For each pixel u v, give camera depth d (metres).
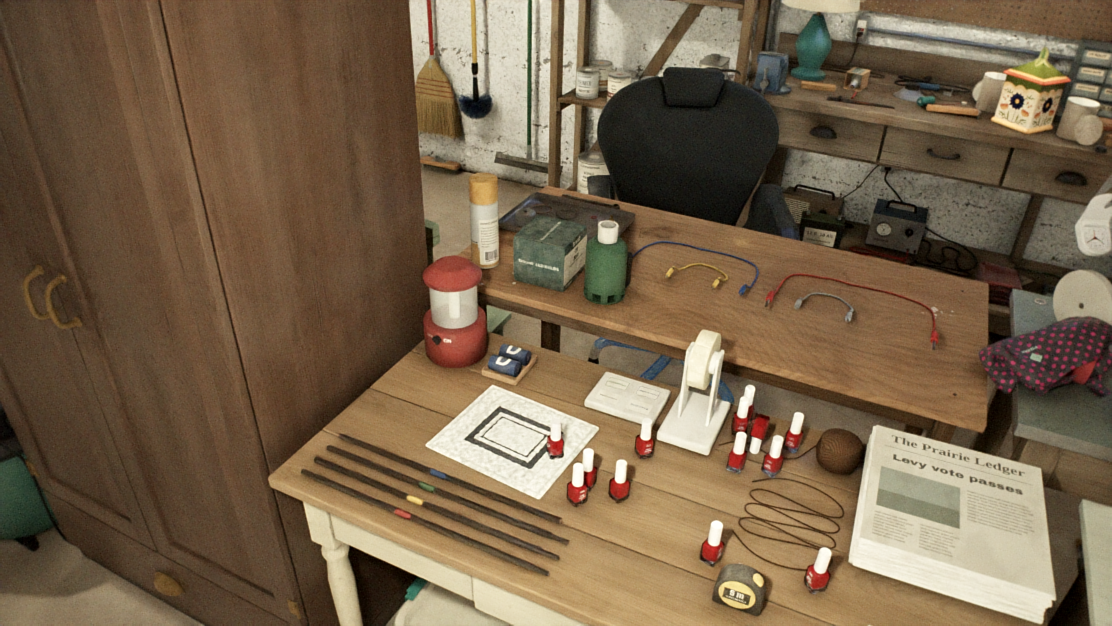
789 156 3.656
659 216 2.074
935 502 1.227
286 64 1.189
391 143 1.487
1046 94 2.580
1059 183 2.637
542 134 4.196
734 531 1.259
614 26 3.726
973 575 1.114
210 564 1.692
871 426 2.686
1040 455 1.424
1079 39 2.884
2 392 1.766
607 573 1.184
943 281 1.814
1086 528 1.243
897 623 1.112
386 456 1.382
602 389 1.544
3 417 1.956
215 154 1.110
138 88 1.033
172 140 1.053
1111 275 3.261
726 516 1.287
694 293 1.740
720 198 2.808
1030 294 1.772
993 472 1.287
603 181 2.730
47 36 1.070
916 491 1.248
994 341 3.153
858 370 1.506
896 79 3.168
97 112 1.100
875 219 3.336
